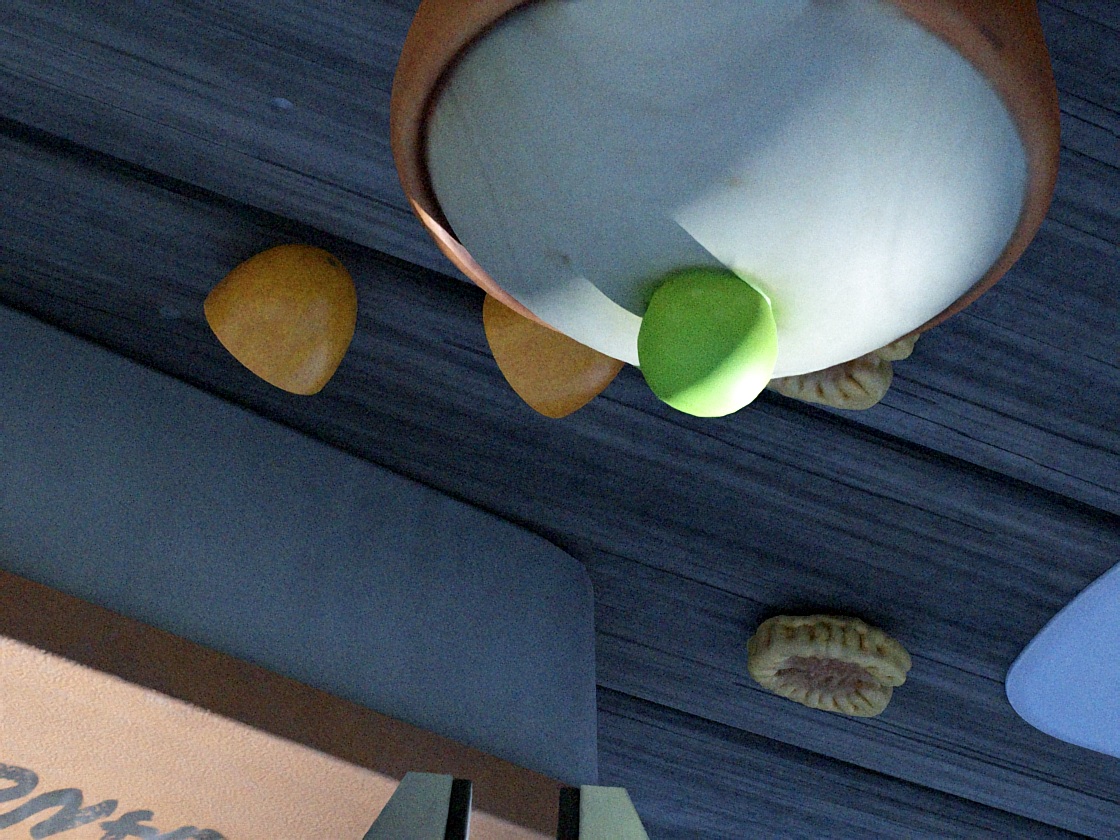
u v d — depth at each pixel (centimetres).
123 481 39.6
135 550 39.0
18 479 38.4
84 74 35.0
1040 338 37.6
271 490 41.3
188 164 36.5
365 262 38.7
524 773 40.7
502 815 40.0
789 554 44.6
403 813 21.4
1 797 42.1
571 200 23.1
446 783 22.1
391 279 38.8
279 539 40.8
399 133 24.6
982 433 40.2
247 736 38.2
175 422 40.9
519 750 41.5
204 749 39.2
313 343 36.9
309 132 35.5
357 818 40.9
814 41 22.0
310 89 34.6
